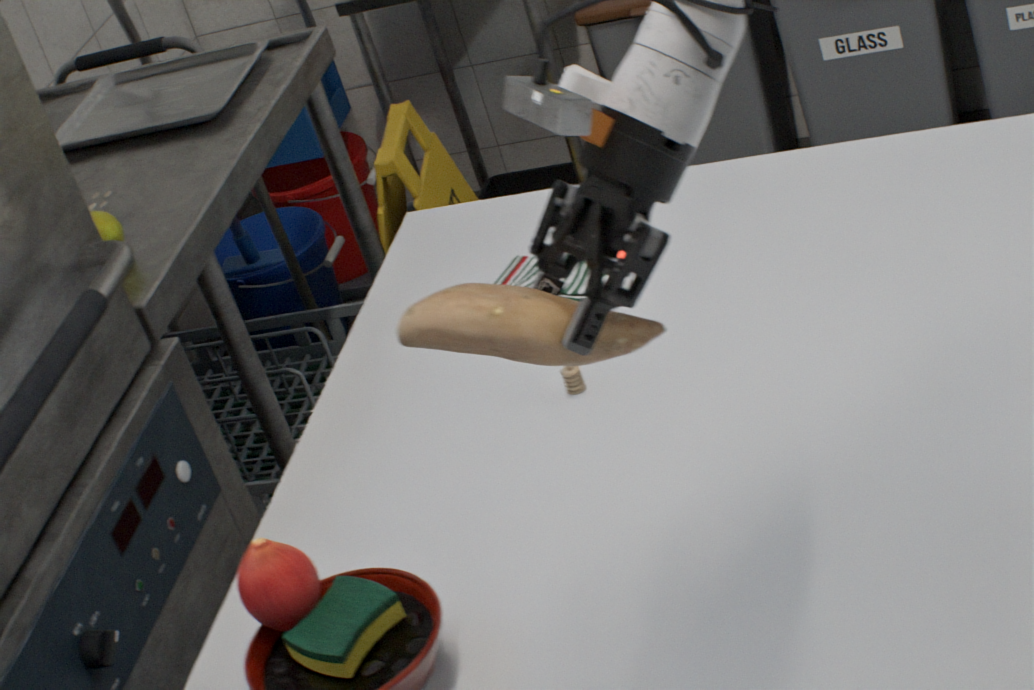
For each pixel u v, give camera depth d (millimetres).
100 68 3496
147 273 2273
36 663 1782
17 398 1747
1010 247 1804
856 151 2070
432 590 1516
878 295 1804
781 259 1919
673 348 1837
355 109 3936
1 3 3178
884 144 2065
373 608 1496
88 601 1892
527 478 1723
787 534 1537
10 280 1880
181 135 2644
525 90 1233
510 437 1790
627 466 1691
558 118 1191
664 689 1423
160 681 2018
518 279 2043
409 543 1691
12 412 1730
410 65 3845
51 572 1839
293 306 3435
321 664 1478
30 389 1761
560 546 1619
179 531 2100
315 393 3206
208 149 2563
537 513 1671
